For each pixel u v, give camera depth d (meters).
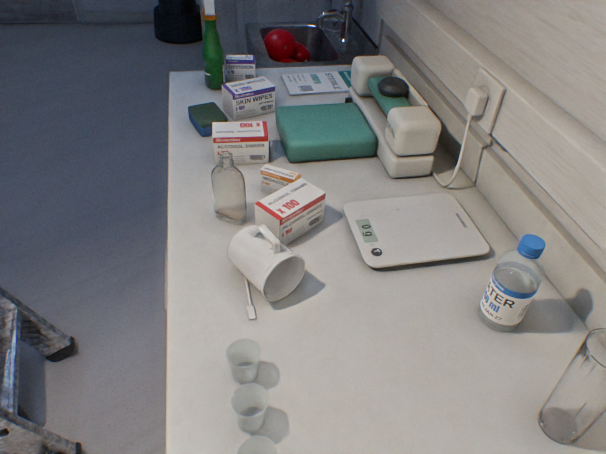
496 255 0.829
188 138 1.068
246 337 0.678
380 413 0.603
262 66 1.442
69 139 2.718
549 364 0.669
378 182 0.976
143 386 1.606
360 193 0.945
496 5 0.885
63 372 1.631
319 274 0.776
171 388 0.615
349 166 1.014
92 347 1.709
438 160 1.048
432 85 1.144
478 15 0.944
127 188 2.407
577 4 0.700
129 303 1.864
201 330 0.684
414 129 0.913
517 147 0.786
